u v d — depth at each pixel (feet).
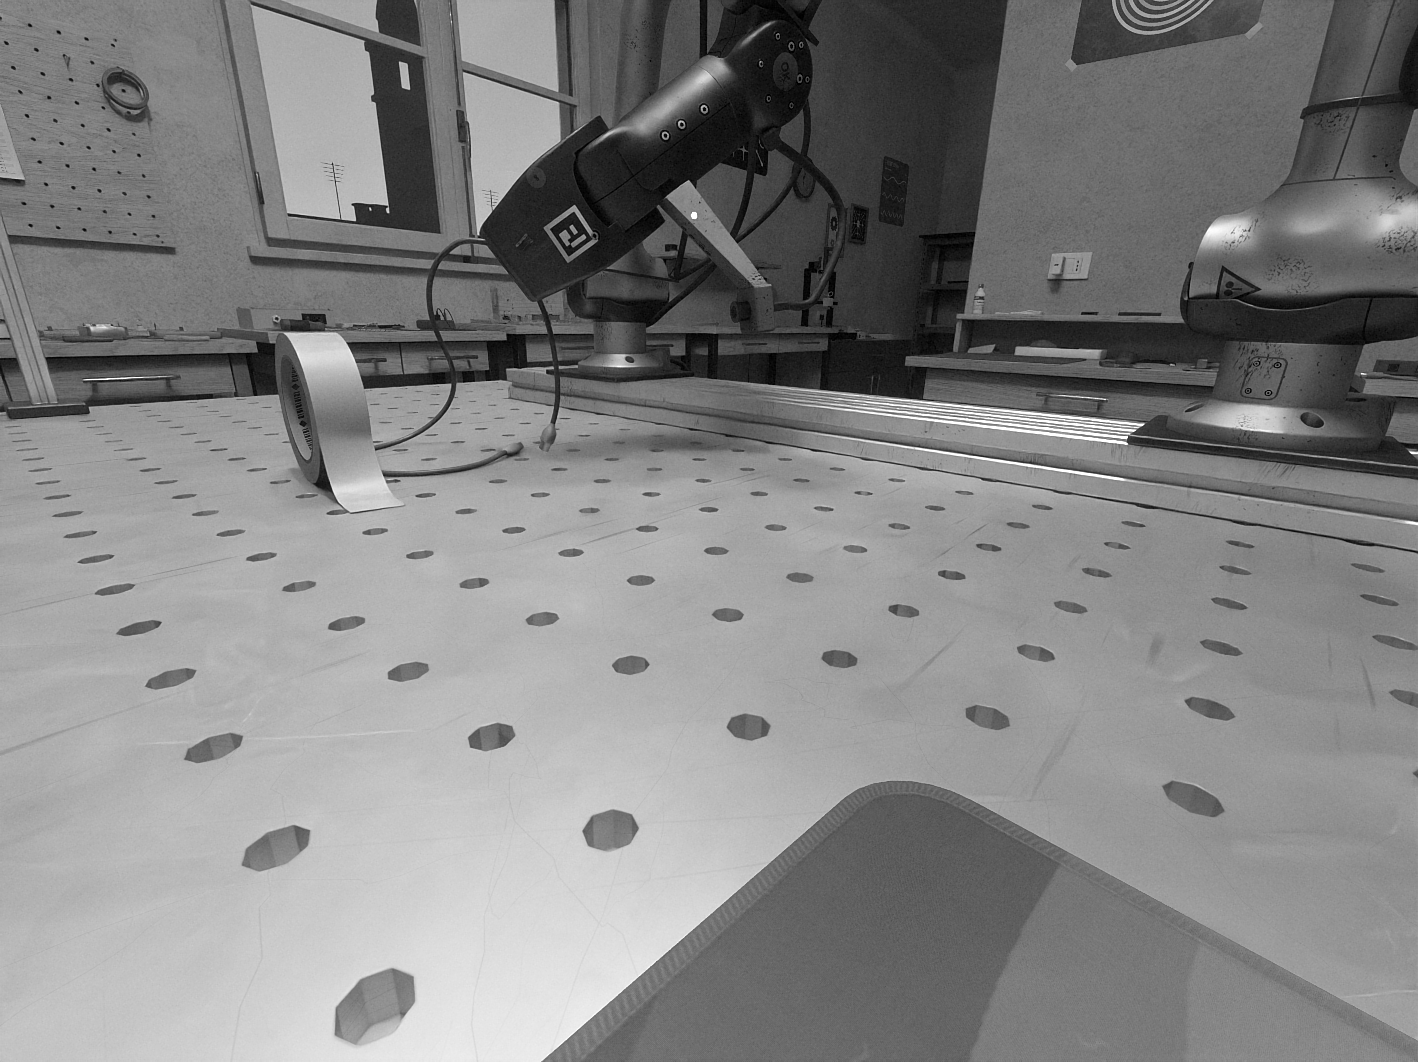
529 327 7.247
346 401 1.284
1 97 4.959
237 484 1.383
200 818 0.478
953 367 6.024
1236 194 5.697
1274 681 0.696
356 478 1.302
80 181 5.373
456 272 8.038
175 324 6.103
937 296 18.552
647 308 2.509
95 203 5.467
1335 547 1.131
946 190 17.795
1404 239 1.081
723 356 12.323
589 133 1.443
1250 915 0.417
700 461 1.701
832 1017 0.342
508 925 0.400
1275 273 1.221
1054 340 6.894
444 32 7.372
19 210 5.155
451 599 0.852
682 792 0.515
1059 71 6.329
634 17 2.007
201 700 0.621
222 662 0.689
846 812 0.485
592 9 8.777
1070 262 6.612
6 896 0.412
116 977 0.364
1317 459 1.152
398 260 7.382
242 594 0.853
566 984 0.365
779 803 0.505
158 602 0.825
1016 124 6.669
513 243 1.465
